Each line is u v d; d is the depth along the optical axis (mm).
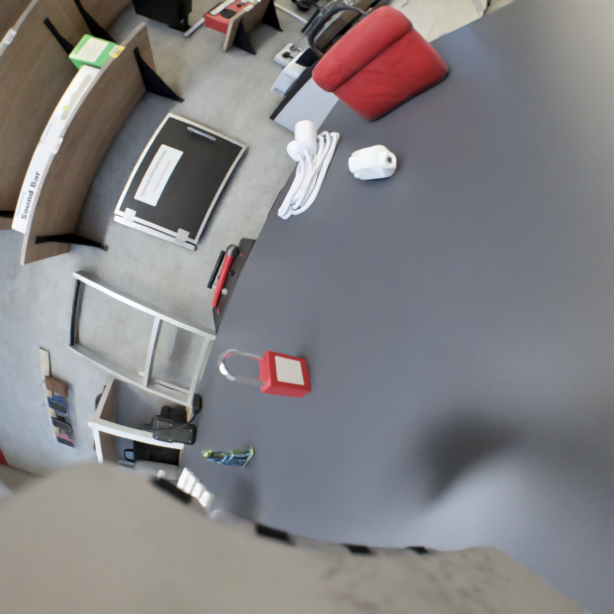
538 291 79
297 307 280
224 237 965
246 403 320
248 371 347
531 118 75
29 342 566
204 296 1011
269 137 876
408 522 90
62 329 681
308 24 565
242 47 583
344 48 153
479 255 115
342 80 202
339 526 124
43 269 554
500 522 51
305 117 753
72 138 307
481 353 101
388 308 167
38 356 611
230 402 377
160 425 495
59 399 681
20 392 544
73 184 448
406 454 115
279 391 199
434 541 71
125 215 695
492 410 85
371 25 112
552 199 72
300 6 498
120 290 764
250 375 336
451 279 129
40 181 274
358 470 137
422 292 146
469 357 106
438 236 145
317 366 214
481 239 115
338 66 180
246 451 264
